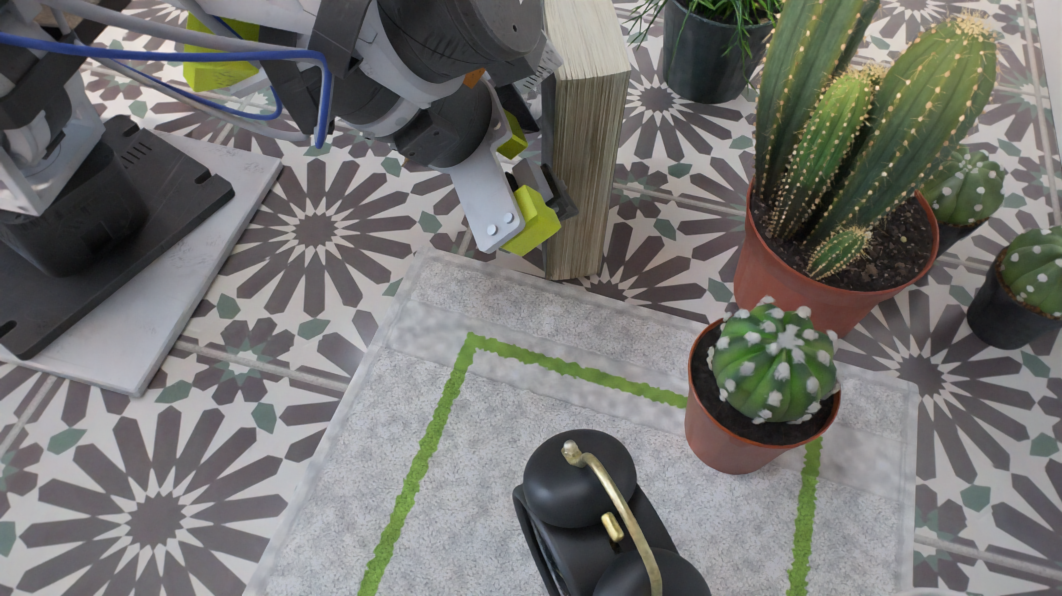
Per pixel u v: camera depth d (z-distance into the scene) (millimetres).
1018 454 483
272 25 293
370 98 342
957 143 367
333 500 444
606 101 411
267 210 566
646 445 471
